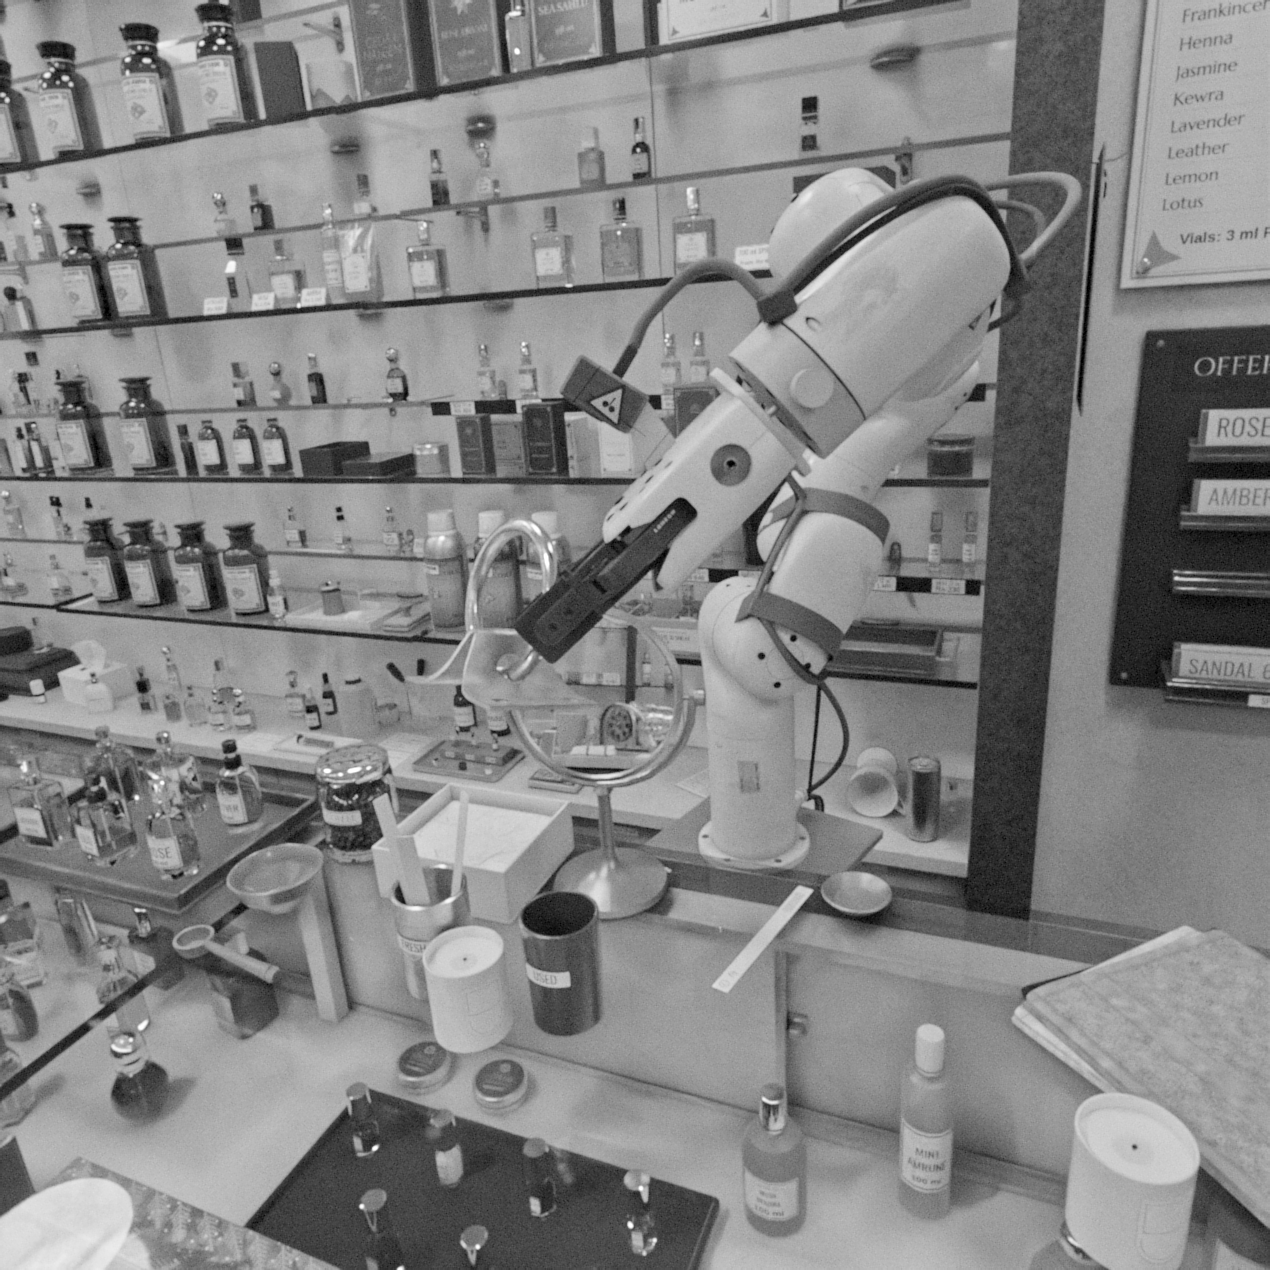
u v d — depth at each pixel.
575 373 0.478
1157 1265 0.476
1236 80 1.242
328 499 2.078
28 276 2.214
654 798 1.724
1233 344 1.338
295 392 2.020
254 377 2.050
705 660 1.007
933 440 1.339
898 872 1.560
